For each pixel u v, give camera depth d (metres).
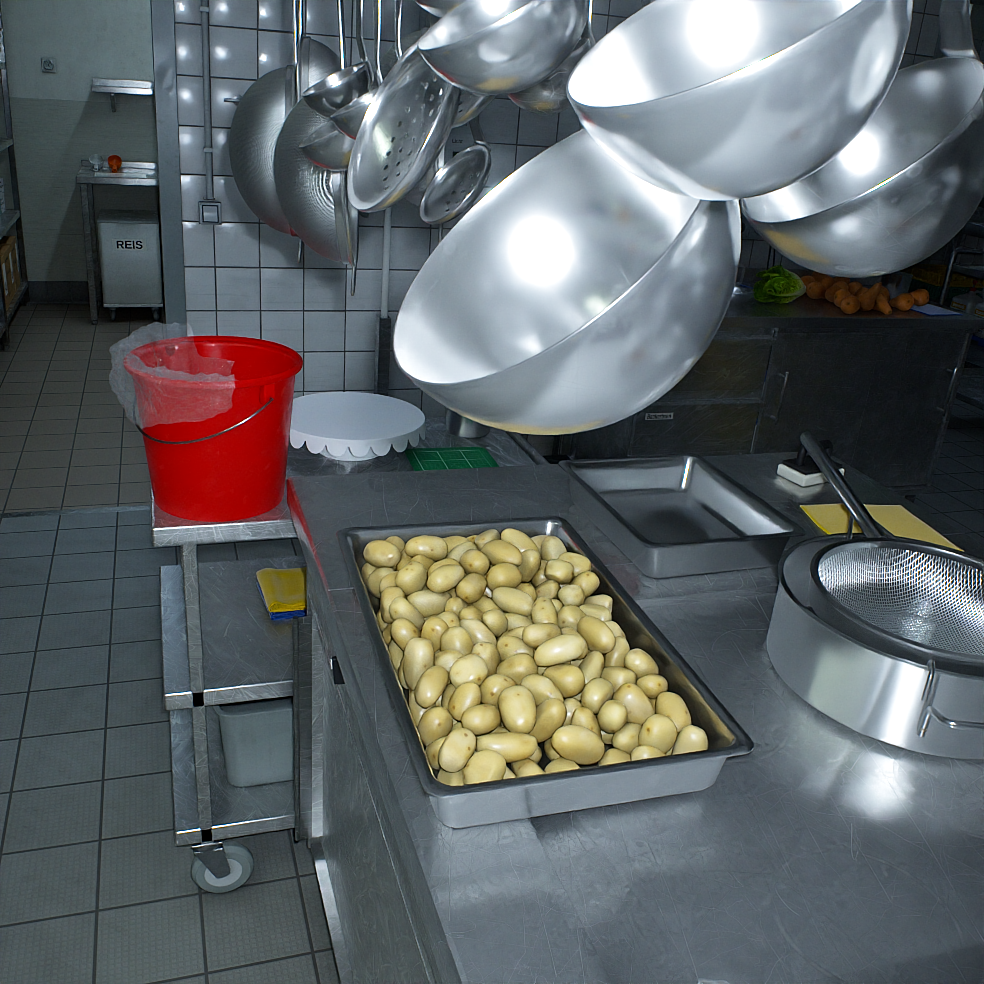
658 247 0.399
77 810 2.114
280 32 3.031
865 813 0.938
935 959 0.777
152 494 1.677
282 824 1.887
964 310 7.574
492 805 0.845
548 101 0.595
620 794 0.889
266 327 3.399
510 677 0.997
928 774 1.002
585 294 0.418
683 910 0.808
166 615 1.929
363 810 1.248
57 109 5.903
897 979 0.756
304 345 3.470
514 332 0.418
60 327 5.818
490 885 0.799
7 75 5.743
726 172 0.238
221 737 2.087
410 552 1.180
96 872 1.957
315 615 1.555
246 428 1.533
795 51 0.211
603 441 3.575
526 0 0.447
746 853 0.876
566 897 0.794
